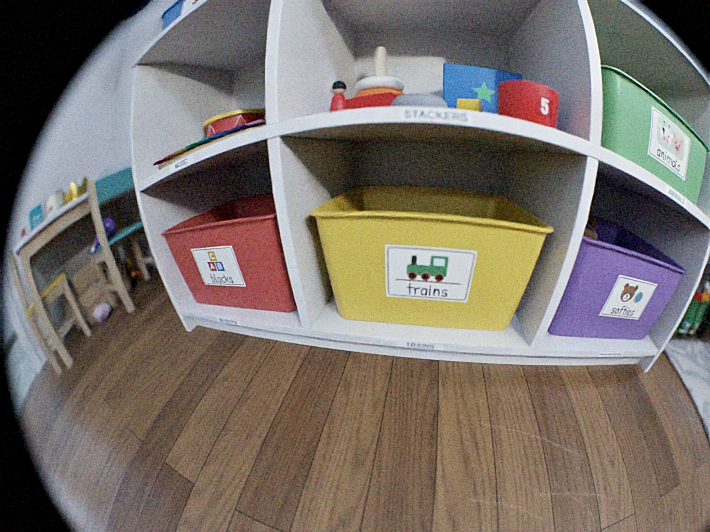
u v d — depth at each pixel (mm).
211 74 301
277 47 148
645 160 166
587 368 383
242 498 207
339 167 428
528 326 363
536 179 325
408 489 243
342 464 270
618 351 324
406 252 314
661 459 171
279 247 345
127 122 390
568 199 238
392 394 367
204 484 206
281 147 232
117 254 571
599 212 477
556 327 356
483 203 510
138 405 275
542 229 257
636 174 164
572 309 326
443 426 318
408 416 334
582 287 298
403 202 537
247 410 324
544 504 199
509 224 262
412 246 307
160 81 174
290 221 289
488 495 227
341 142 413
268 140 223
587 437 265
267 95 188
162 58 127
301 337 446
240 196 599
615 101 136
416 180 538
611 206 456
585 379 361
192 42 141
